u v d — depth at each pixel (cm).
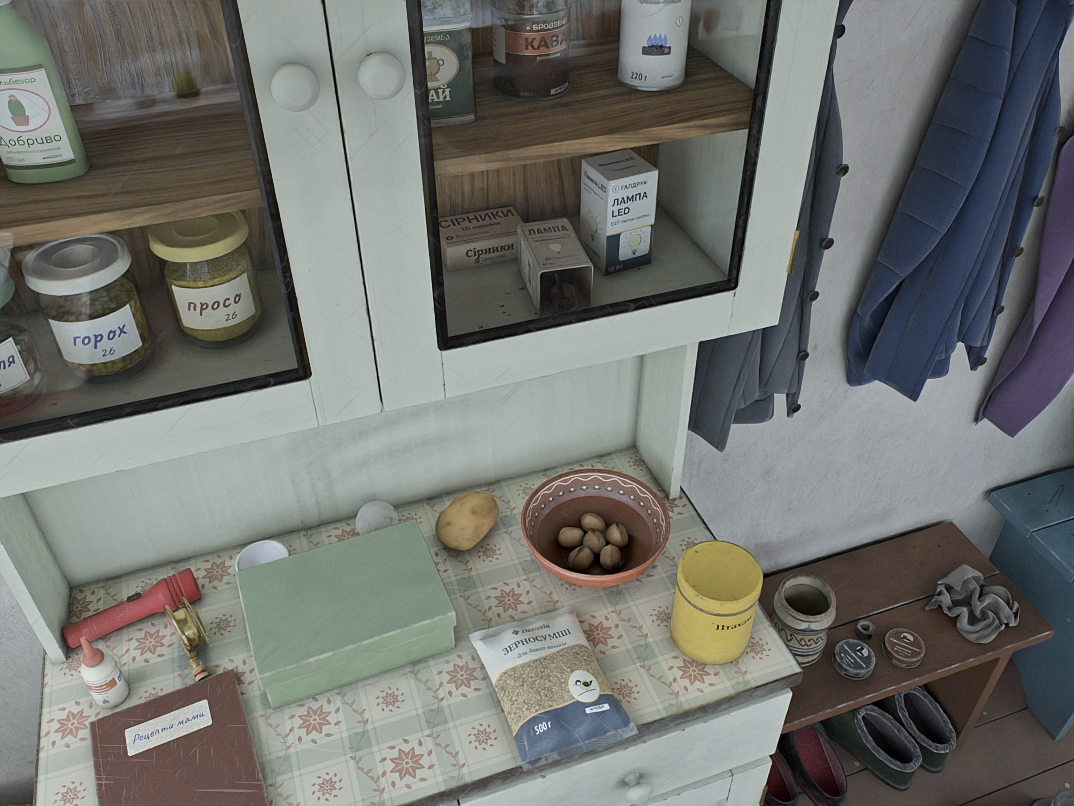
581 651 111.1
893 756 195.4
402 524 123.0
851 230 137.4
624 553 127.5
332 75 67.7
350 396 85.8
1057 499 191.8
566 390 133.6
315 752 106.0
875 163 131.2
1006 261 135.0
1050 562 181.8
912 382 143.6
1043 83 118.9
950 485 189.7
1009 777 193.3
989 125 119.5
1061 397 184.0
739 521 172.2
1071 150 139.9
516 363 90.1
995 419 174.1
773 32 77.4
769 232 91.0
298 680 108.7
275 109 67.8
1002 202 126.4
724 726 114.0
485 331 86.9
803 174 88.0
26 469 78.9
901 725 195.2
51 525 117.5
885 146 129.9
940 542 190.8
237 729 106.8
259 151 68.9
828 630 174.1
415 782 103.1
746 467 163.2
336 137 70.6
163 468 118.1
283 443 122.1
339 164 72.0
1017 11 114.6
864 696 163.2
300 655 107.3
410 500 136.3
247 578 116.1
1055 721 198.0
